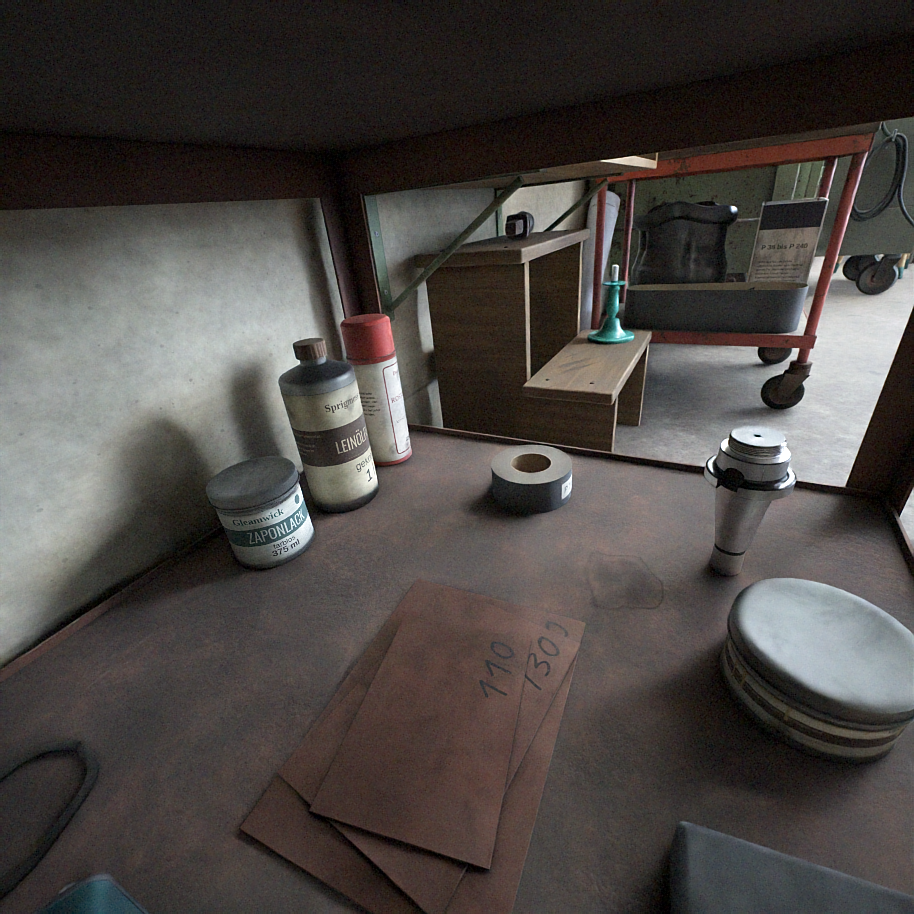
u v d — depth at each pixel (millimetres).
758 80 382
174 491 522
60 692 366
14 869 263
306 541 496
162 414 497
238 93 301
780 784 265
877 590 380
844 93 363
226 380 557
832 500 489
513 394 872
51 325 402
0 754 325
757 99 387
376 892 237
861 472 484
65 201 368
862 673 263
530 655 350
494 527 502
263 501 441
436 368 929
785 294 1040
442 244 923
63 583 441
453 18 219
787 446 985
